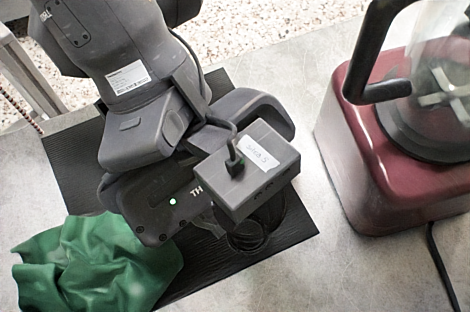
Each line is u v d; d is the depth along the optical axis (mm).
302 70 663
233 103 461
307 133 623
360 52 311
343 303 534
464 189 434
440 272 544
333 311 531
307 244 563
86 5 343
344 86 359
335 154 542
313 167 603
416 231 567
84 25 349
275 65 667
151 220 443
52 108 943
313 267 551
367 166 454
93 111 642
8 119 1662
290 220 572
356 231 568
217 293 541
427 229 550
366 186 471
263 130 343
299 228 568
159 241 454
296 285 543
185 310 535
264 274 549
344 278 546
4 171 608
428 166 440
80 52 365
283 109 472
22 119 1504
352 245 561
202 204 464
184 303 538
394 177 437
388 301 534
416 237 564
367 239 564
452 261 551
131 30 359
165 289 529
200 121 418
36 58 1766
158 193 442
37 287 511
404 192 431
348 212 554
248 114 449
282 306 534
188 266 552
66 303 511
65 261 555
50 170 608
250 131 344
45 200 591
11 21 1840
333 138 533
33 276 511
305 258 556
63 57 410
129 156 366
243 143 339
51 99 922
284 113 474
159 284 522
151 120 371
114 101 391
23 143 624
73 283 512
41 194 595
